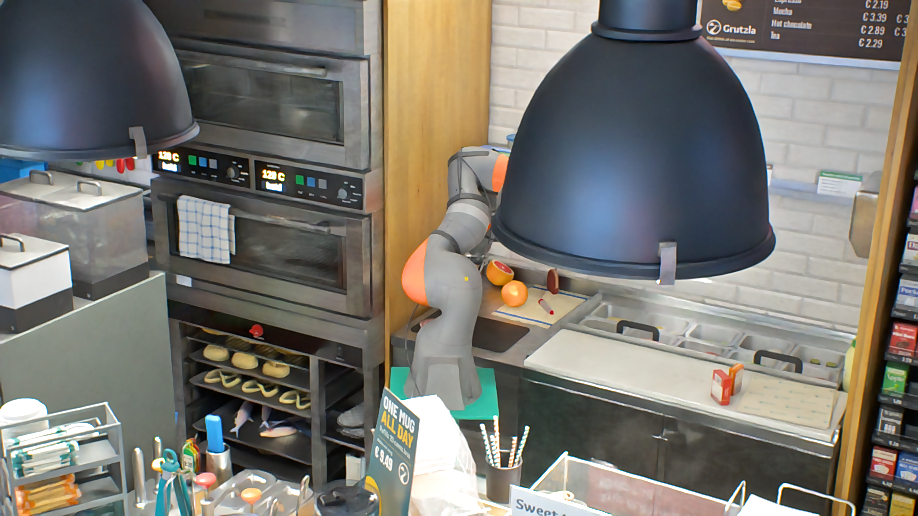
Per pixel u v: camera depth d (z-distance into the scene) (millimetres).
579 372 3705
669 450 3605
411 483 1741
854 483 3497
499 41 4277
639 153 1645
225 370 4609
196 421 4643
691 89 1664
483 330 4055
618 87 1667
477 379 3489
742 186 1695
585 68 1709
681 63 1678
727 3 3802
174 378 4655
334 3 3600
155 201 4228
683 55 1686
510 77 4298
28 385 2505
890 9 3568
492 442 2037
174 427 2957
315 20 3650
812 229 3907
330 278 4159
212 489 2906
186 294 4298
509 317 4169
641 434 3639
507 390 3848
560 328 4055
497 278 4424
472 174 3537
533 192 1737
